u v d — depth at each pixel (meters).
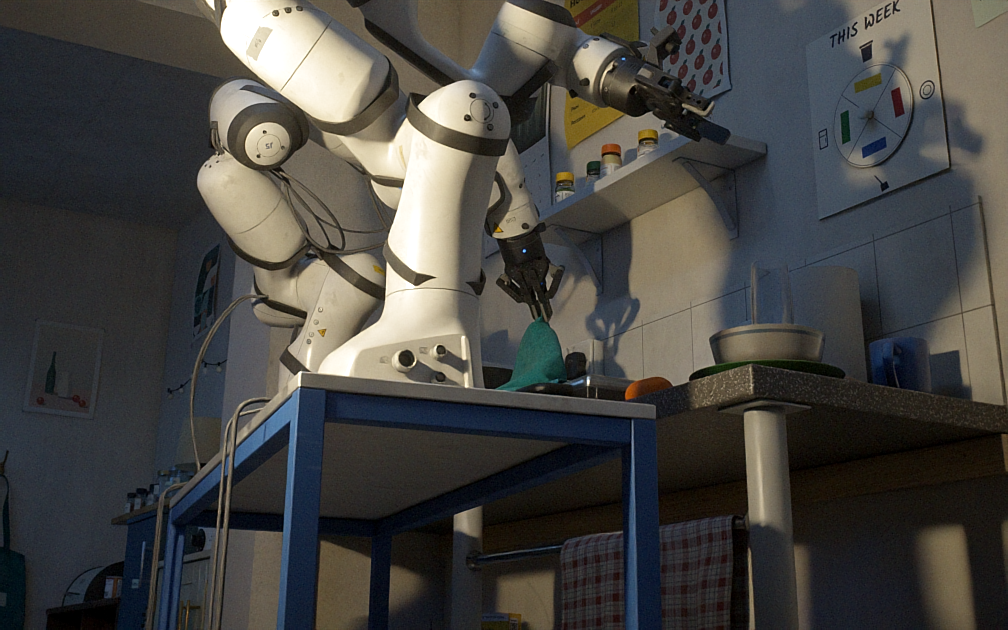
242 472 1.587
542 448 1.531
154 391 5.490
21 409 5.212
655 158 2.322
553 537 2.622
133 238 5.645
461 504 1.830
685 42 2.566
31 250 5.420
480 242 1.531
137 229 5.666
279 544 2.868
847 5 2.175
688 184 2.429
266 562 2.842
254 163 1.934
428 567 3.019
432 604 2.997
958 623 1.753
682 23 2.584
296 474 1.218
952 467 1.784
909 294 1.927
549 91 3.001
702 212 2.421
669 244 2.494
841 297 1.923
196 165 5.024
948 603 1.774
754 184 2.303
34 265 5.408
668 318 2.440
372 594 2.207
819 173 2.151
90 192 5.333
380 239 3.218
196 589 3.479
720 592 1.594
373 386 1.269
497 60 1.725
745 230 2.301
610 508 2.468
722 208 2.327
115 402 5.398
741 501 2.148
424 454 1.591
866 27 2.117
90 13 3.161
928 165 1.944
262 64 1.514
